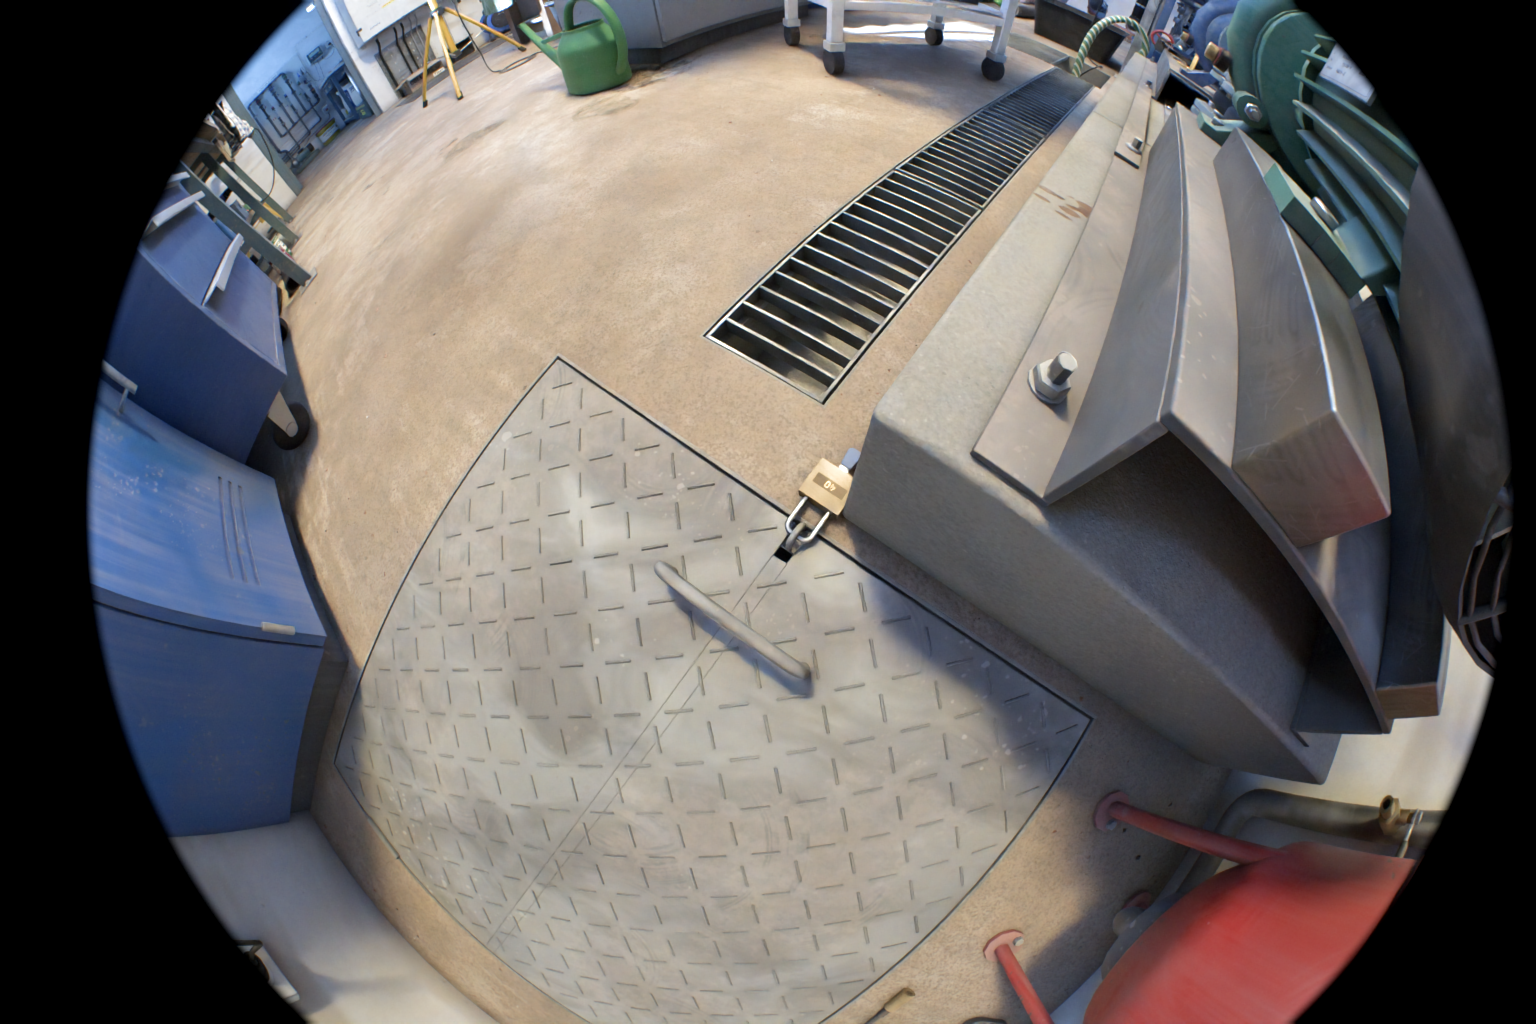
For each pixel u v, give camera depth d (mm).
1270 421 81
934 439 207
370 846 284
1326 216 59
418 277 522
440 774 330
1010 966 236
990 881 307
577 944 281
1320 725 124
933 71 686
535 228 526
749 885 314
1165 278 146
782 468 415
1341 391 53
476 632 375
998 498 202
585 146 594
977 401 212
